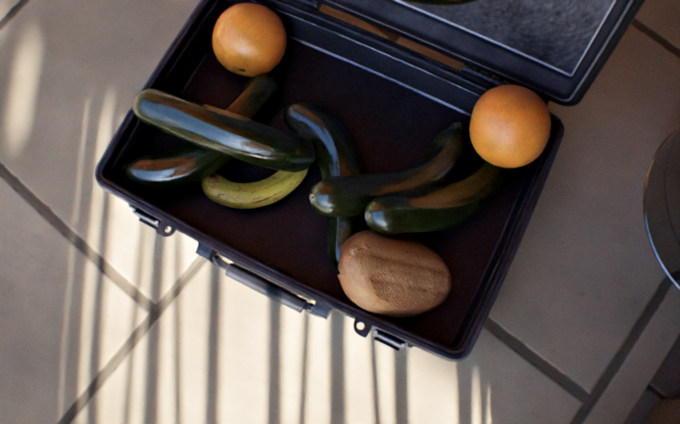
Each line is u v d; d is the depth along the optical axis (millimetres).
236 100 837
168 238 849
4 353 808
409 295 738
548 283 824
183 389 794
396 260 728
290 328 814
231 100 892
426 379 793
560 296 819
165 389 794
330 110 886
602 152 872
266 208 849
